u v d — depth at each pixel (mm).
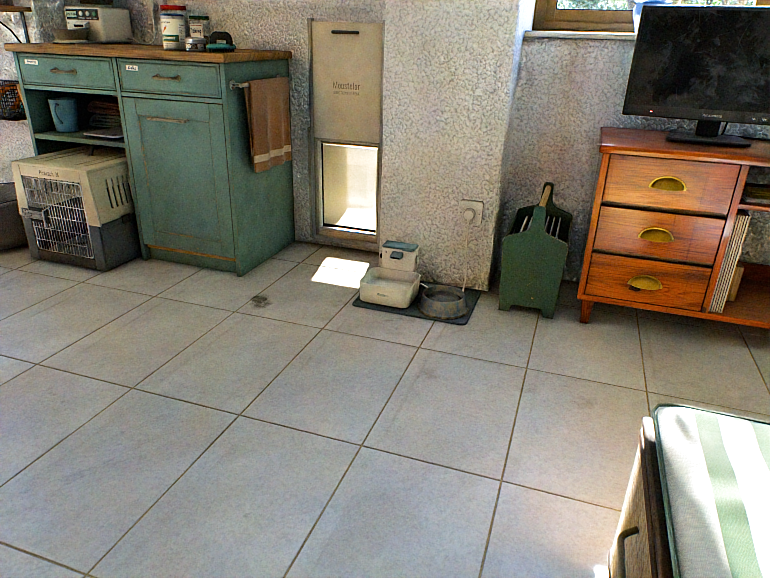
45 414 1440
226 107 2005
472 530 1144
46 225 2418
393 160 2141
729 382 1671
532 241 1931
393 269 2165
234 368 1660
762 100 1711
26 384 1556
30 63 2204
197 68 1985
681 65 1758
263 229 2374
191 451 1331
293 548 1091
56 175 2161
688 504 677
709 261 1760
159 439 1367
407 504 1202
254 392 1554
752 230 2053
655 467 798
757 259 2083
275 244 2492
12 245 2439
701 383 1661
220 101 2005
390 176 2168
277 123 2221
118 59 2073
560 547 1112
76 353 1709
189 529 1125
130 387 1560
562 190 2212
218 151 2082
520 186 2258
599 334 1918
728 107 1750
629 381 1660
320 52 2283
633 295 1873
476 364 1720
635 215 1779
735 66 1706
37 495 1194
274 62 2251
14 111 2460
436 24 1913
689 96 1779
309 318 1961
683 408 846
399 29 1958
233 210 2158
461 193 2103
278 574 1039
